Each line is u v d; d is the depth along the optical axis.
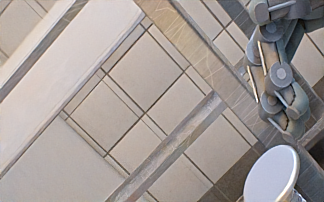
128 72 1.913
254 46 0.527
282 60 0.497
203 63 0.660
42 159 1.715
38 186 1.622
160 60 1.909
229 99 0.679
